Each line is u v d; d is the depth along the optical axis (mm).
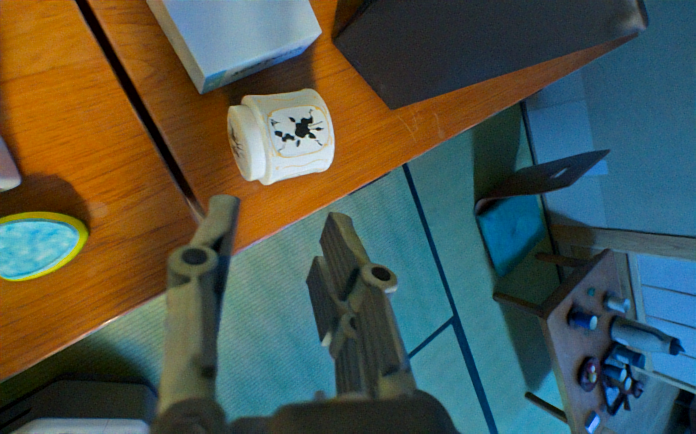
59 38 242
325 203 355
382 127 382
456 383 1605
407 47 288
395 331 104
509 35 226
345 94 356
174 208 287
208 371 78
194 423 64
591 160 1260
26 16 233
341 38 327
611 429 2452
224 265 116
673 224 1387
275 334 1145
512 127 1651
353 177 369
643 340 1475
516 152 1681
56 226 229
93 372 904
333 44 345
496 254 1580
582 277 1458
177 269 100
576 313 1405
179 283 102
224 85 298
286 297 1153
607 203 1564
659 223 1427
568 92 1481
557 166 1393
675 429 3096
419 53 286
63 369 872
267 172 262
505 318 1746
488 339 1694
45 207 246
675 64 1163
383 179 1307
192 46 237
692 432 2966
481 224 1537
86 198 257
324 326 148
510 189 1426
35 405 718
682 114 1208
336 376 135
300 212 342
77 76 249
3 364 242
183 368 78
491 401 1746
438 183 1447
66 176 250
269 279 1119
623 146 1405
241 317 1084
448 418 81
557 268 1941
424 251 1439
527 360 1872
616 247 1619
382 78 343
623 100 1332
